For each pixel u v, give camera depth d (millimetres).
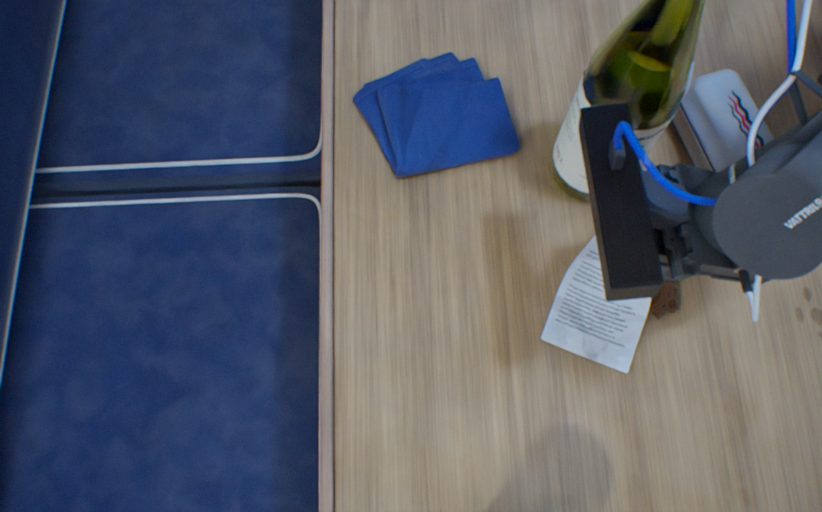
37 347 803
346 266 579
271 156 890
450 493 517
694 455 525
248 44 949
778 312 564
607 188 391
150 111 910
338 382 546
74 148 894
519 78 642
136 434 774
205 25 965
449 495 516
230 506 742
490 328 561
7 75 829
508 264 579
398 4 672
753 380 545
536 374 548
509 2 673
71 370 797
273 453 759
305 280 829
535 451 527
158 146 894
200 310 820
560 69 646
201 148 893
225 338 807
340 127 625
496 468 523
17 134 838
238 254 840
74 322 814
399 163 590
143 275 833
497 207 597
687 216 404
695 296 569
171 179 894
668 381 545
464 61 643
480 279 575
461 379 547
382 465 524
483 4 672
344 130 624
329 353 553
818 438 529
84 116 908
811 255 308
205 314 819
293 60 937
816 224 300
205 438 768
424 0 674
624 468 522
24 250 842
